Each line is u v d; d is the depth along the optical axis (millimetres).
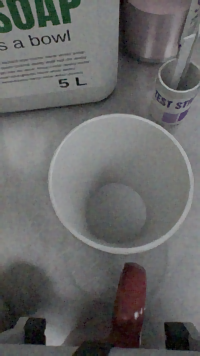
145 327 217
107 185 262
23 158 292
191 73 234
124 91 311
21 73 250
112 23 217
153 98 251
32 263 247
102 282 233
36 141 298
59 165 175
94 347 110
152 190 221
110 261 239
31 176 282
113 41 235
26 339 148
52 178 164
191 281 226
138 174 228
